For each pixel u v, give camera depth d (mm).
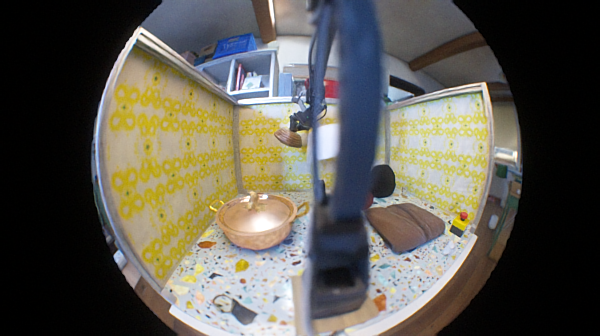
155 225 138
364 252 138
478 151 197
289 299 169
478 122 177
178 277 122
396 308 98
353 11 52
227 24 722
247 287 184
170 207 211
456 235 202
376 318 93
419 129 552
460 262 99
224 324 66
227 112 602
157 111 162
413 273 170
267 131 749
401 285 153
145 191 131
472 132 220
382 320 83
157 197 169
